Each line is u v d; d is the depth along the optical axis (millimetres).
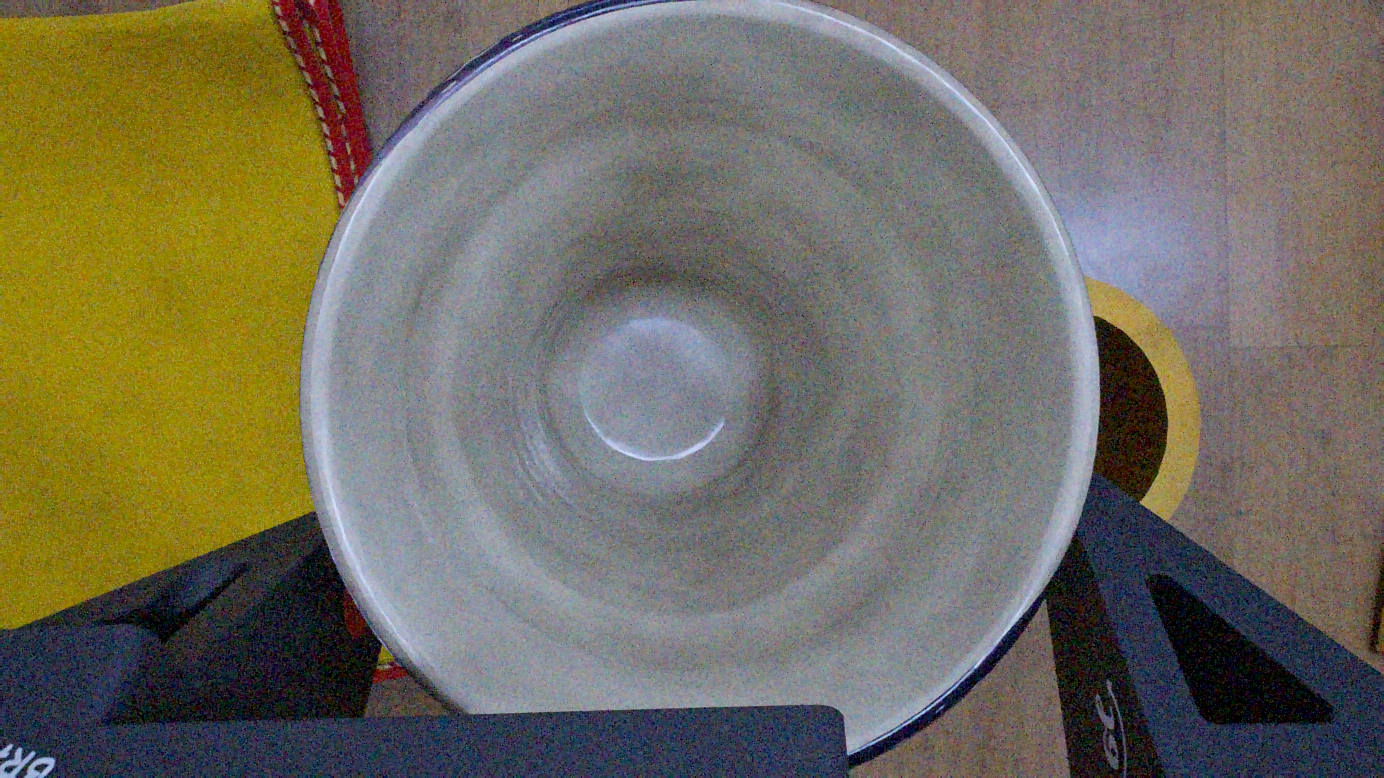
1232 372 258
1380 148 261
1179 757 94
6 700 81
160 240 232
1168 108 257
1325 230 260
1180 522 257
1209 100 258
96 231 231
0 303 229
